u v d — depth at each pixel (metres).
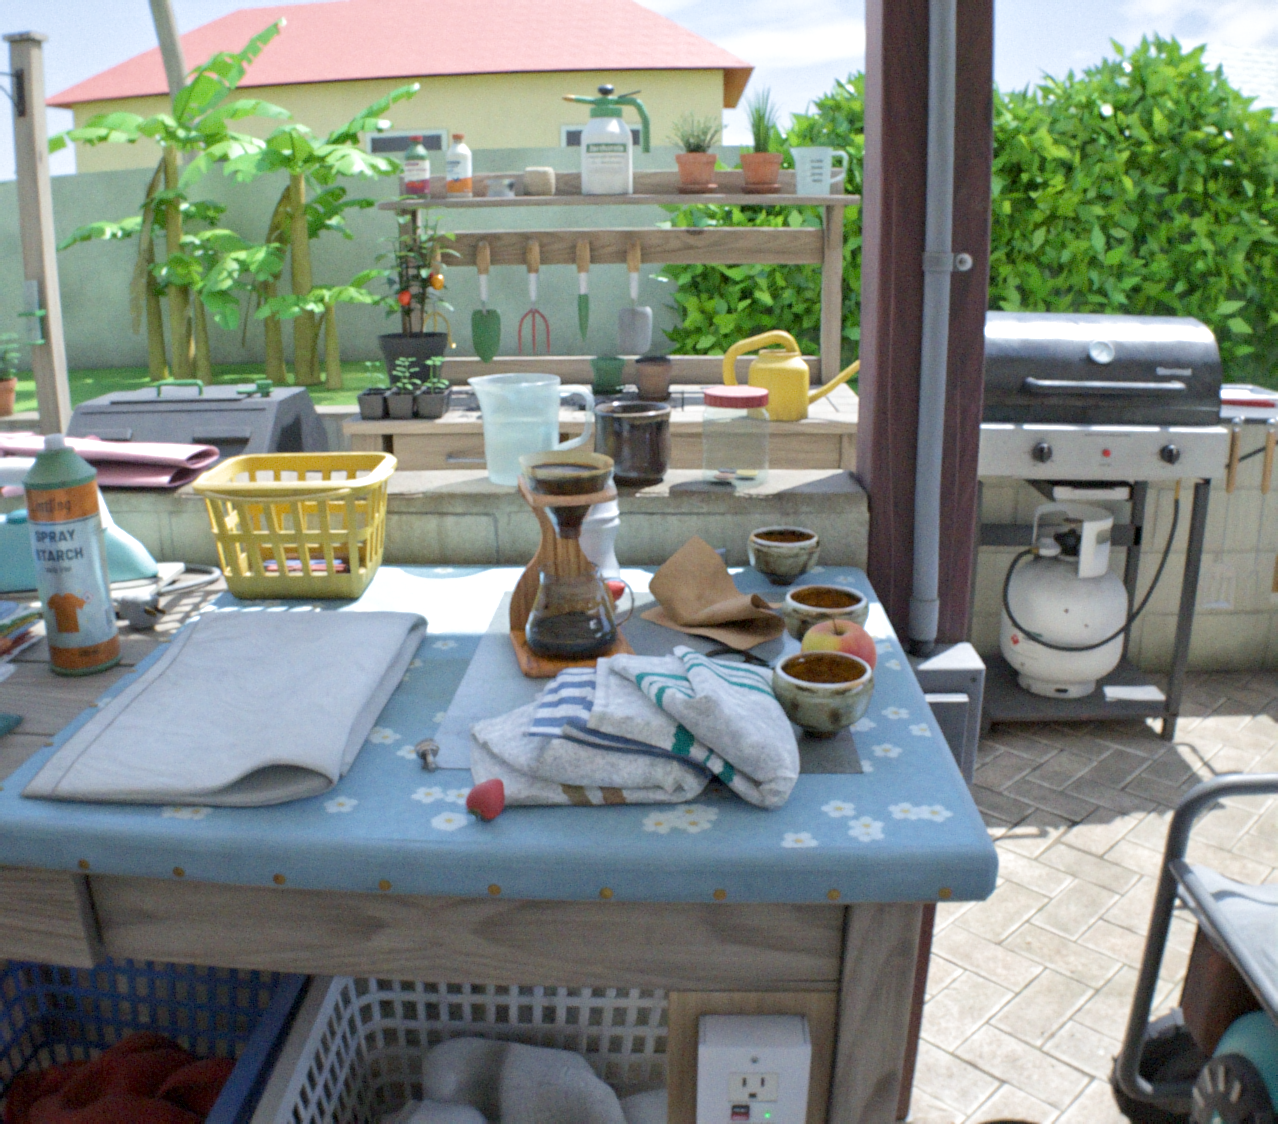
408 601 1.135
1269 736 2.669
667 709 0.730
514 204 2.667
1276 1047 1.085
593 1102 1.108
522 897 0.688
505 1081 1.137
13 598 1.128
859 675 0.834
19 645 1.022
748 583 1.181
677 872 0.675
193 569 1.268
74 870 0.704
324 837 0.694
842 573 1.210
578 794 0.729
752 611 1.009
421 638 1.014
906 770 0.775
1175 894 1.289
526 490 0.942
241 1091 1.035
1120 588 2.704
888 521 1.244
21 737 0.841
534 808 0.732
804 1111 0.752
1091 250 8.261
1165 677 3.068
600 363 2.720
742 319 8.403
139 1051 1.242
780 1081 0.745
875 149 1.166
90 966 0.772
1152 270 8.156
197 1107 1.182
